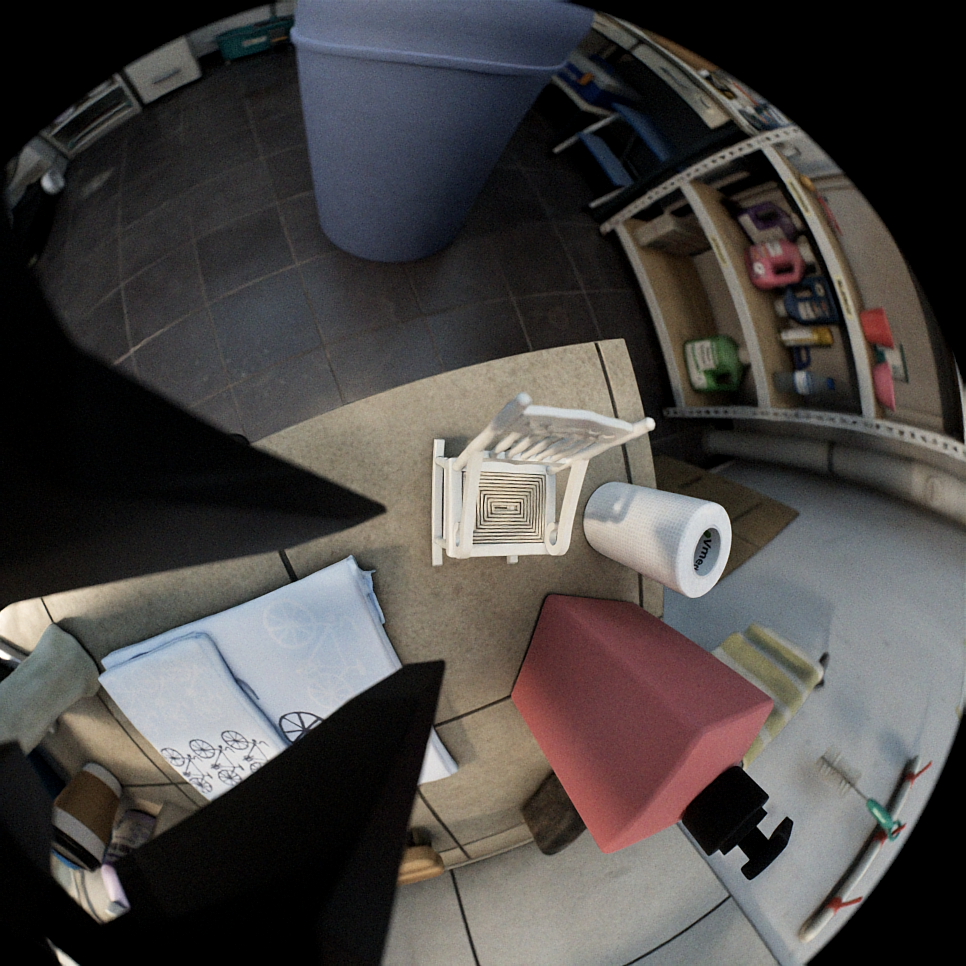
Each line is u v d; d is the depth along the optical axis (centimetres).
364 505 6.2
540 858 26.4
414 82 16.0
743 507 67.7
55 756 17.6
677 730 8.8
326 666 17.4
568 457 11.8
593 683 13.9
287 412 89.8
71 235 44.9
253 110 44.1
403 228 62.6
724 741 8.2
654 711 10.1
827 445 54.7
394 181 43.5
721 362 74.1
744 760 20.4
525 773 24.6
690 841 19.8
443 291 86.1
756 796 6.4
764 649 30.0
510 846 28.9
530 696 18.8
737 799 6.8
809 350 48.0
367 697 6.5
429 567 18.1
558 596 19.1
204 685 16.2
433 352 91.4
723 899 11.1
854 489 48.6
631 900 17.2
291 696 18.0
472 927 20.6
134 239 58.3
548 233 82.7
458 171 41.7
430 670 6.8
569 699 15.3
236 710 16.9
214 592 16.5
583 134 50.3
